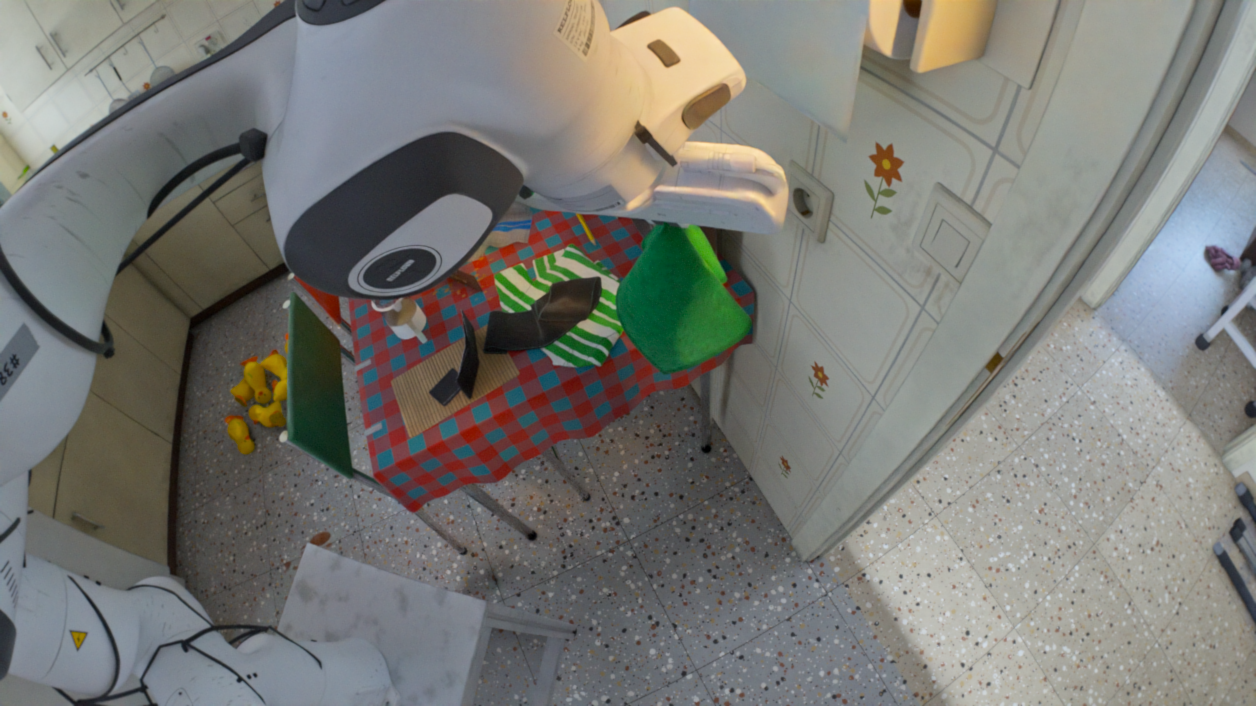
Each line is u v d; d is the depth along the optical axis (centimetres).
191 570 140.7
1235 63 64.0
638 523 137.3
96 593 26.9
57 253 14.4
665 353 52.3
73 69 132.7
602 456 150.6
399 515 147.0
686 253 43.0
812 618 115.5
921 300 47.5
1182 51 14.8
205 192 27.6
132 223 19.4
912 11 26.1
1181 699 72.6
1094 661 89.9
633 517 138.5
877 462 67.5
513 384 79.3
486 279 93.8
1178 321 141.1
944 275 41.8
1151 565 98.6
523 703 112.1
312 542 144.1
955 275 40.4
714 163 26.4
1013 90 27.4
